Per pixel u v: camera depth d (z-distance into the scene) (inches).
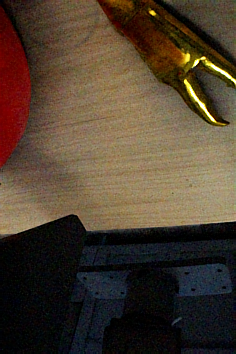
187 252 63.93
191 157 12.02
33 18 9.57
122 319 15.14
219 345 48.75
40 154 13.25
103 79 10.60
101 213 14.94
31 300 4.07
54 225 4.80
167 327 14.84
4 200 15.65
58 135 12.45
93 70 10.45
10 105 9.32
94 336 56.39
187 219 14.20
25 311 3.92
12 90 9.23
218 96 10.24
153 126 11.45
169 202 13.72
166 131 11.49
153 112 11.08
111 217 14.99
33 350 3.95
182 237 70.80
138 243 73.22
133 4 7.99
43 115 11.96
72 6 9.15
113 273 17.32
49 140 12.69
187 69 8.95
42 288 4.34
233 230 66.96
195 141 11.53
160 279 16.24
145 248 67.35
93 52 10.03
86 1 8.99
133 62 10.03
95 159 12.91
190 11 8.67
